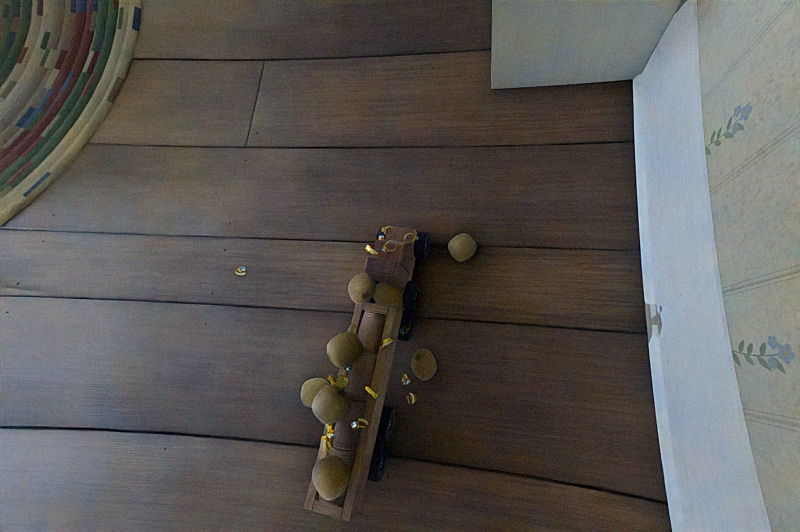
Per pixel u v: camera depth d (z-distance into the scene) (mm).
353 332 572
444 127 767
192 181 826
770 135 397
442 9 853
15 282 813
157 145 869
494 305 648
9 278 818
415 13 862
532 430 585
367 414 534
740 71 453
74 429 705
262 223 770
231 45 921
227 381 685
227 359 697
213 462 649
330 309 693
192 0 978
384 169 761
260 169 809
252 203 787
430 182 736
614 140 699
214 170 826
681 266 520
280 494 617
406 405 624
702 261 480
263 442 645
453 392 618
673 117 571
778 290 374
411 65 824
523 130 736
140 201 830
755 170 413
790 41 389
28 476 693
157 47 951
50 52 976
